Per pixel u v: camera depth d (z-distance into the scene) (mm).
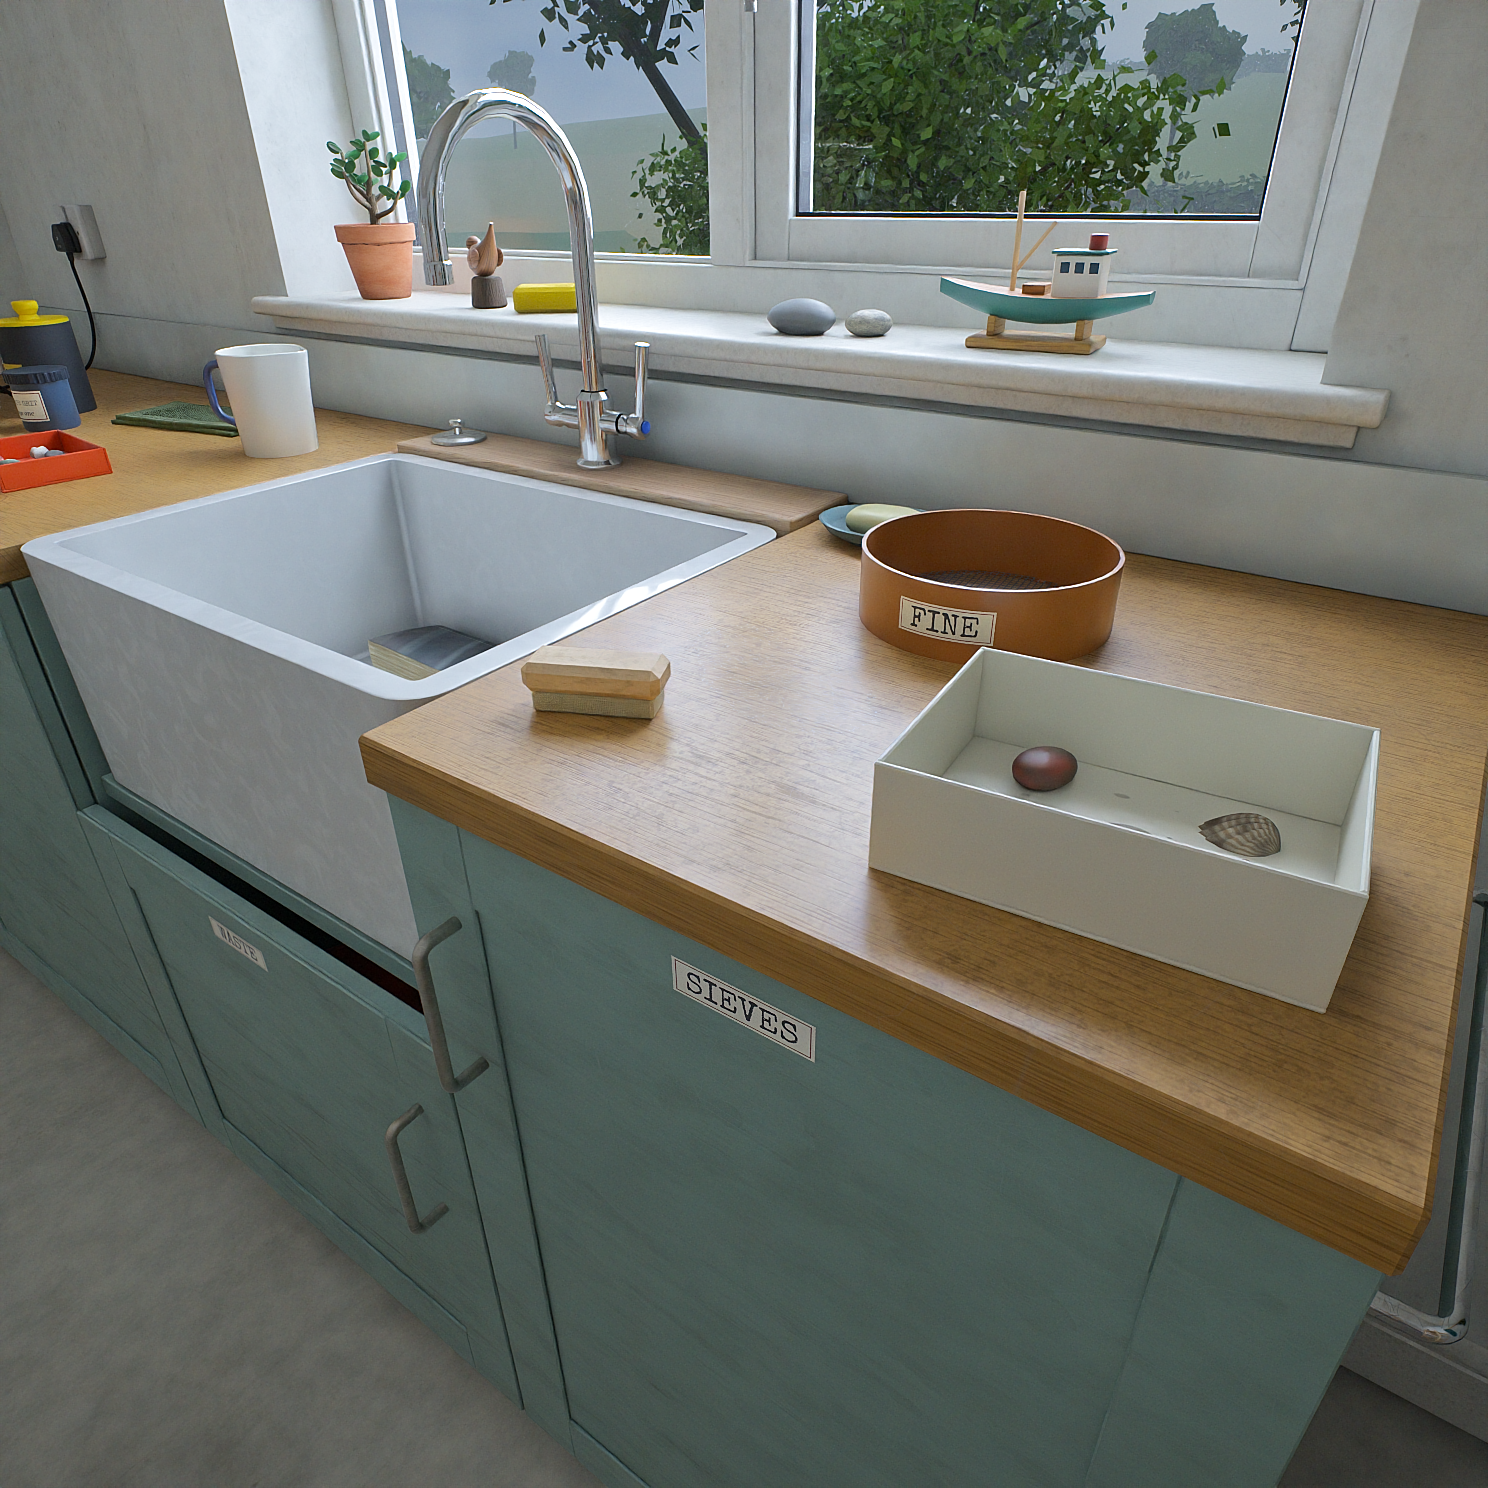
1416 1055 379
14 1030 1623
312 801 787
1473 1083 561
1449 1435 1076
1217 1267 395
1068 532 788
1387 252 721
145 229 1644
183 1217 1324
